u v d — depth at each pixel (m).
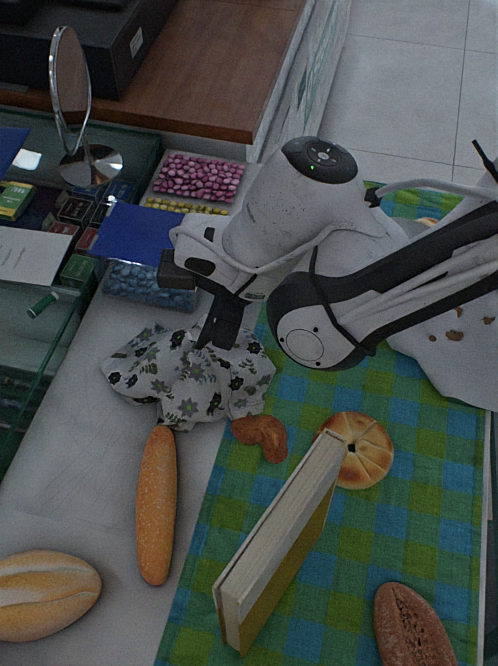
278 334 0.570
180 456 0.836
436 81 2.755
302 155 0.573
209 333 0.784
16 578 0.699
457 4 3.118
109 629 0.716
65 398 0.885
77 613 0.701
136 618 0.722
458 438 0.850
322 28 1.935
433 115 2.620
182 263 0.671
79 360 0.921
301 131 1.929
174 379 0.865
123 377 0.885
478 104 2.662
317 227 0.602
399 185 0.537
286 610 0.727
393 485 0.811
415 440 0.848
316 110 2.228
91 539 0.773
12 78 1.207
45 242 1.008
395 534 0.775
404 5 3.113
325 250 0.584
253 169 1.158
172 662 0.696
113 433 0.855
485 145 2.511
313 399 0.884
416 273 0.489
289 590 0.739
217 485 0.812
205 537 0.774
